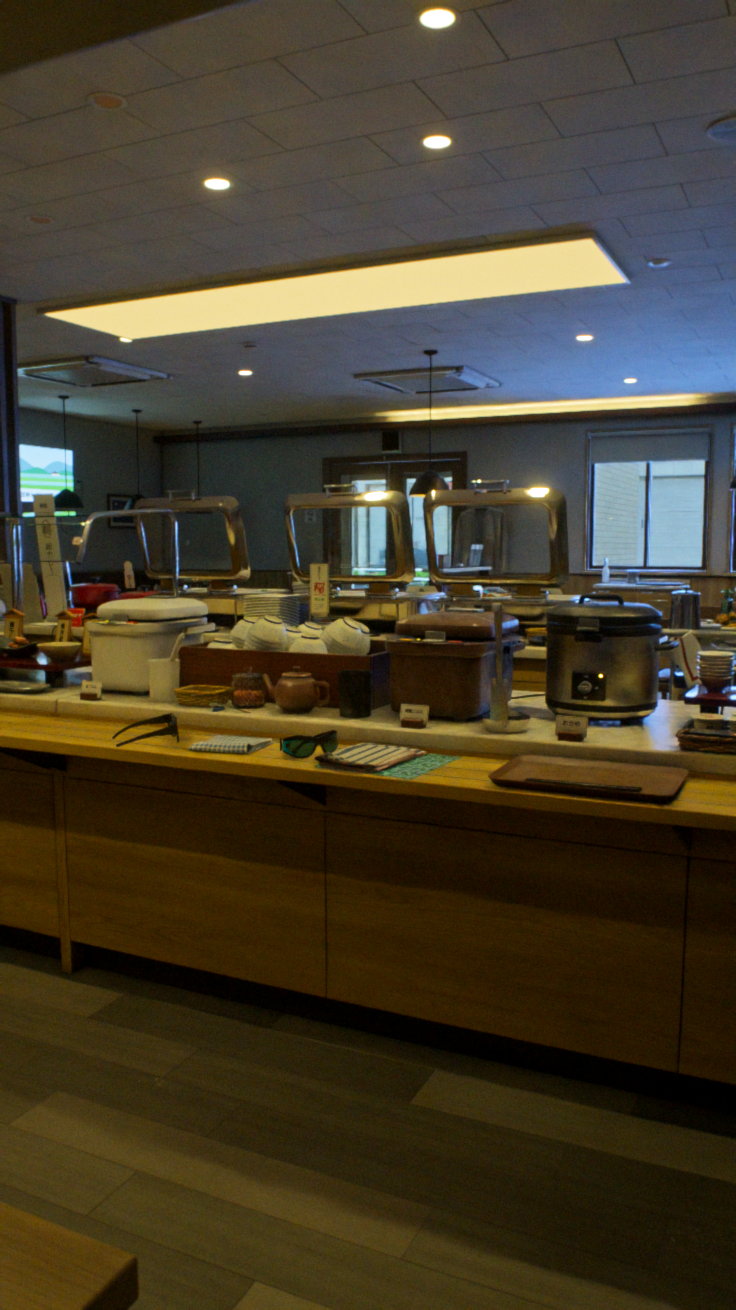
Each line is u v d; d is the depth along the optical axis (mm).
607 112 3084
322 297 5357
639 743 2096
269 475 11141
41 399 9147
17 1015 2553
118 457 11055
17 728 2550
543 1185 1864
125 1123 2070
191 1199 1824
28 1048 2382
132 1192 1843
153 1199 1823
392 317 5935
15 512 5544
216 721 2497
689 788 1908
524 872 2181
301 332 6349
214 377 8032
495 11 2489
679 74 2821
